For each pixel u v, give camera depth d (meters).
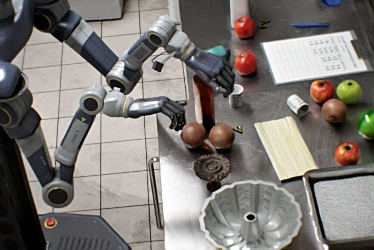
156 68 2.392
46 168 2.407
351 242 2.194
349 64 2.813
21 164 2.883
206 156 2.411
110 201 3.667
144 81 4.240
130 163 3.827
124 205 3.643
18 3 2.435
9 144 2.761
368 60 2.828
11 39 2.344
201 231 2.319
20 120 2.305
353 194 2.317
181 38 2.438
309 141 2.540
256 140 2.562
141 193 3.687
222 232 2.301
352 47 2.873
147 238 3.499
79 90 4.229
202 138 2.522
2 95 2.240
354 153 2.408
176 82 4.214
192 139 2.510
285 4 3.098
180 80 4.223
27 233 2.960
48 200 2.451
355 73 2.779
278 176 2.435
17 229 2.897
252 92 2.755
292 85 2.764
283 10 3.072
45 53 4.475
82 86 4.250
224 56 2.855
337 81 2.761
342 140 2.532
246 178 2.451
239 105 2.669
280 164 2.468
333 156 2.486
